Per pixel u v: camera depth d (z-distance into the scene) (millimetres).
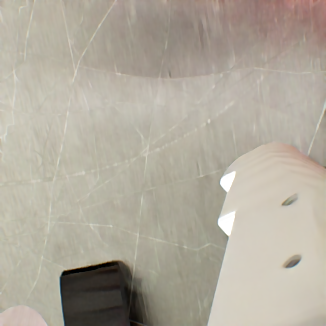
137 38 153
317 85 155
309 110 157
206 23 152
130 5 151
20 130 161
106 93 158
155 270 172
